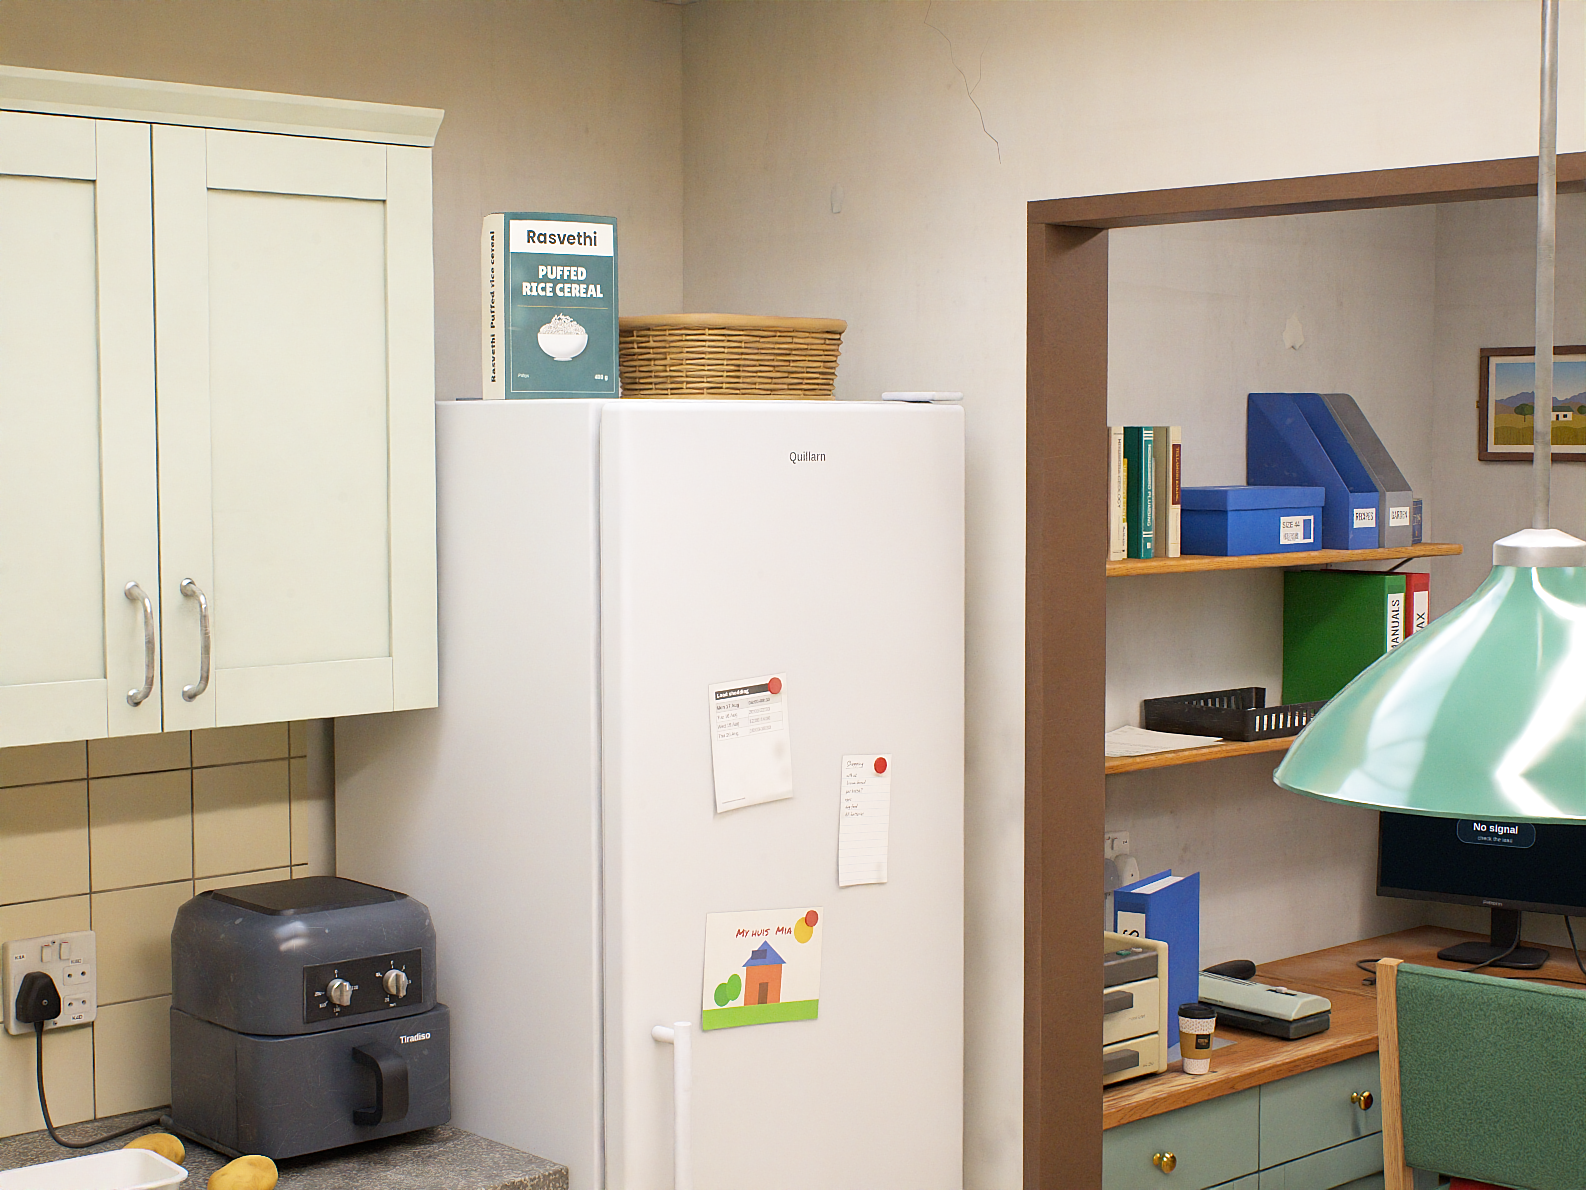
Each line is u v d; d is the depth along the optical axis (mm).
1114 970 4080
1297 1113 4343
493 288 3232
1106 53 3320
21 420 2891
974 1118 3587
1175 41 3235
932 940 3423
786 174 3783
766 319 3373
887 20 3613
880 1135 3373
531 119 3756
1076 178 3367
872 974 3348
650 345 3361
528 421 3157
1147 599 4784
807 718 3245
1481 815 1362
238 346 3077
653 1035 3089
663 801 3088
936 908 3425
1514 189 2924
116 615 2975
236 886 3285
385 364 3221
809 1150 3284
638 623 3047
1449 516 5384
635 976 3071
